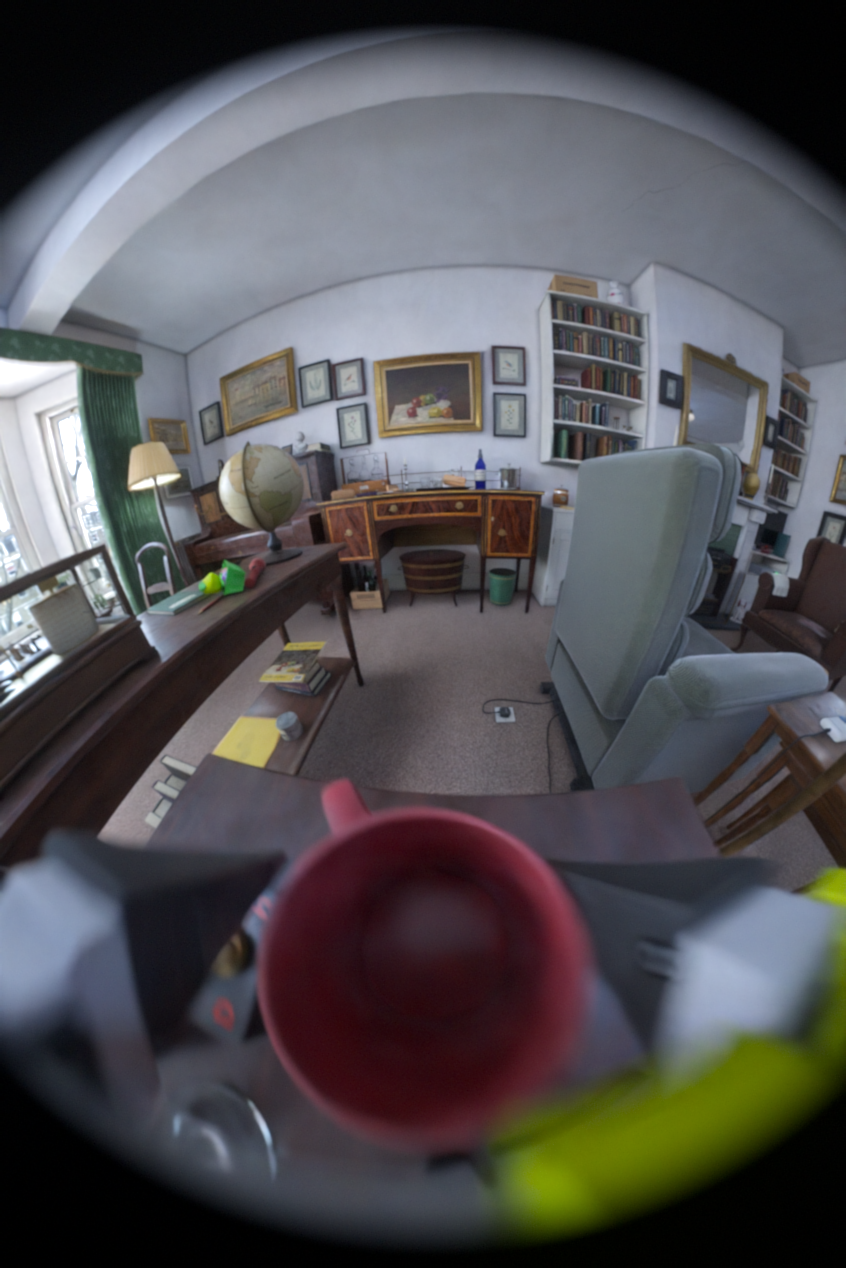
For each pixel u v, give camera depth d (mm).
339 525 1760
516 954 70
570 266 835
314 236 580
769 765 281
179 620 457
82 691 201
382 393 1614
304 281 954
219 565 2198
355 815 79
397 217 541
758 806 431
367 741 1059
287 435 1823
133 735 259
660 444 1336
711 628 1664
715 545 1611
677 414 1178
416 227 627
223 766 175
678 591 413
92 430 752
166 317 727
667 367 1005
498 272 992
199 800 145
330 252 739
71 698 182
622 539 527
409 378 1553
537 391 1533
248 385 1525
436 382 1562
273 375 1499
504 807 153
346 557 1889
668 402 1125
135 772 249
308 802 157
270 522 746
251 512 672
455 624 1906
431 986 68
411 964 77
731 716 393
